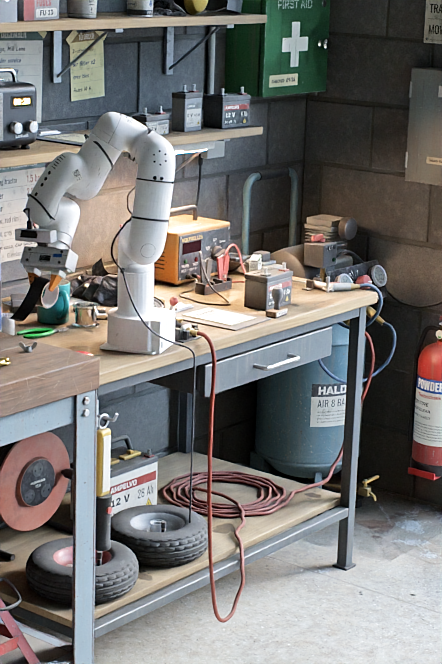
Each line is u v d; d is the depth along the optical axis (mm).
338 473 4944
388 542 4421
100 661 3640
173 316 3452
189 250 4032
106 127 3282
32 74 3810
